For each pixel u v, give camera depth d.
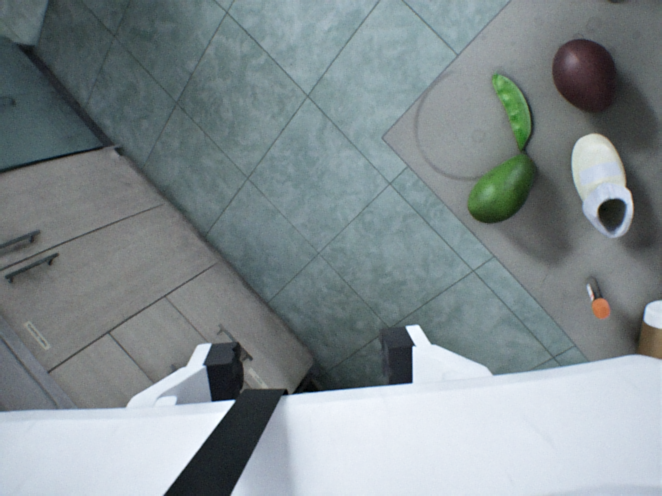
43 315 1.067
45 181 1.318
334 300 1.589
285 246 1.588
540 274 0.504
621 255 0.457
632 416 0.080
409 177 1.291
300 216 1.509
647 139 0.404
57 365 1.019
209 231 1.717
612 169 0.388
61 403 0.950
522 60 0.428
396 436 0.082
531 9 0.405
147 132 1.654
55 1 1.602
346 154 1.347
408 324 1.493
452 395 0.093
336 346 1.671
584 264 0.478
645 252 0.444
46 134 1.470
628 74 0.391
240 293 1.579
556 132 0.441
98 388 1.052
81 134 1.588
